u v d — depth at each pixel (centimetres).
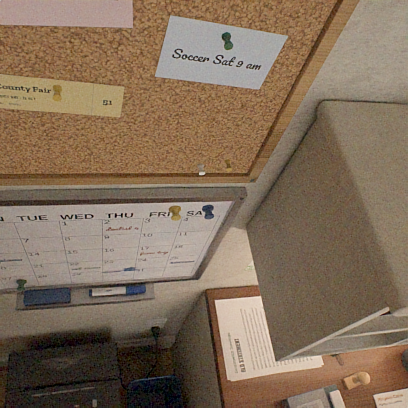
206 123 52.2
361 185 46.4
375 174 47.8
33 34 37.6
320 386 110.4
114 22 37.6
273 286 71.5
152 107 48.3
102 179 58.4
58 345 153.4
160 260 90.7
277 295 70.0
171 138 53.9
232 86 47.2
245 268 107.5
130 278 97.9
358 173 47.3
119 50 40.6
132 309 125.8
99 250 81.3
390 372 116.6
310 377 111.1
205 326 119.6
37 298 91.0
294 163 62.8
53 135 50.0
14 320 117.8
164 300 122.4
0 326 121.0
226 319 114.5
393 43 46.6
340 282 51.5
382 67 49.8
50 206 64.1
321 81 50.3
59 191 62.1
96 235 75.3
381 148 50.4
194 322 133.7
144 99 46.9
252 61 44.2
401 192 47.2
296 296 63.2
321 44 42.7
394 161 49.6
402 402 112.3
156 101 47.5
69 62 40.9
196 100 48.3
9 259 78.8
